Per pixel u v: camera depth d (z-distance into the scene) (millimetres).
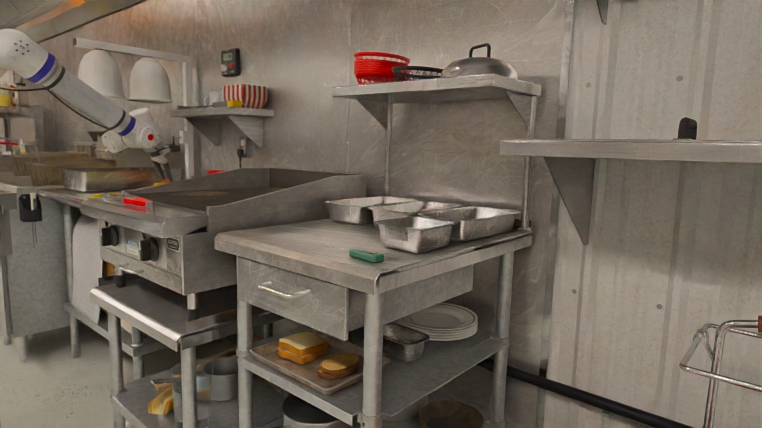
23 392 2217
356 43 1973
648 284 1347
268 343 1414
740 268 1208
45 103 4621
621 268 1386
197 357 2620
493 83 1246
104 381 2336
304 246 1211
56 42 4282
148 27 3133
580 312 1462
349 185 1817
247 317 1386
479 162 1653
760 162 820
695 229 1263
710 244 1245
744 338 1212
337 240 1298
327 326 1096
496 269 1645
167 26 2971
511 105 1561
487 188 1641
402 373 1299
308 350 1341
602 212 1409
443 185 1756
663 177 1302
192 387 1434
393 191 1911
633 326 1380
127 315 1556
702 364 1278
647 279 1346
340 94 1604
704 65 1208
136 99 2679
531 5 1491
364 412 1082
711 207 1237
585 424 1495
